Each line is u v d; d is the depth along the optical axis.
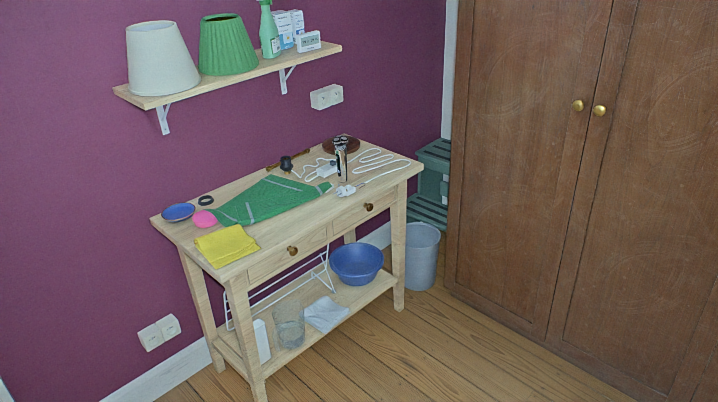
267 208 1.701
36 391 1.621
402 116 2.476
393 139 2.488
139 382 1.885
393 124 2.448
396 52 2.287
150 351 1.885
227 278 1.435
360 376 2.014
